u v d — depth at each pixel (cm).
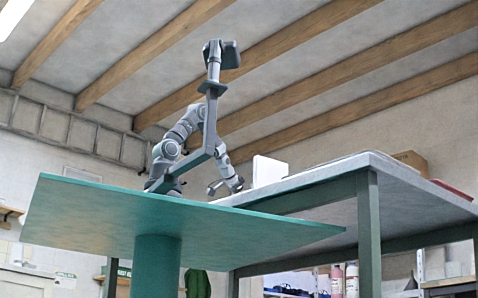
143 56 369.2
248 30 360.8
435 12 328.0
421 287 302.4
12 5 301.4
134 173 477.8
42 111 426.1
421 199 144.0
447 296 336.7
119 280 418.3
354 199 145.8
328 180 132.3
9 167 399.4
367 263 116.0
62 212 126.1
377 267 116.1
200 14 322.8
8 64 409.5
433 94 393.2
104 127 466.3
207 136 124.2
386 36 357.6
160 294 135.8
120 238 148.6
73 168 436.4
